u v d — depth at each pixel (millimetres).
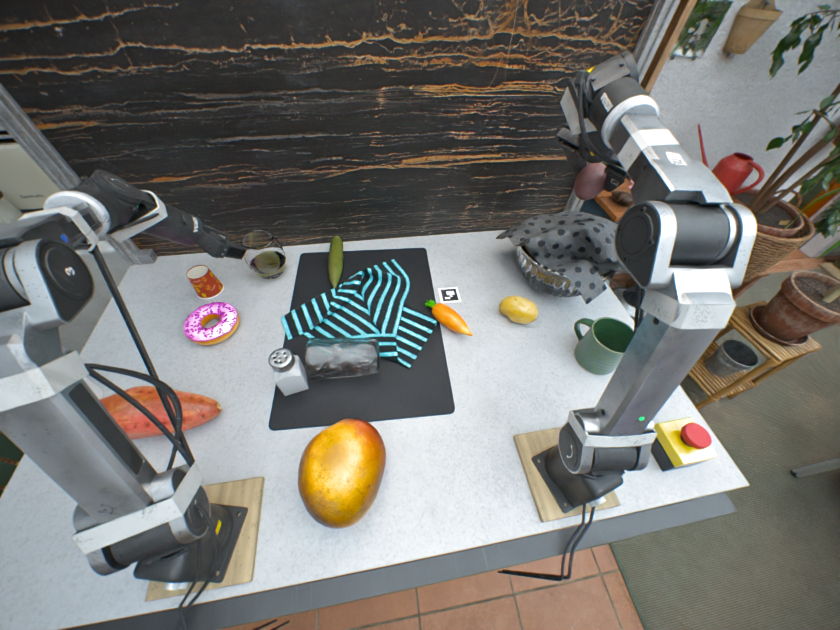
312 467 419
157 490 327
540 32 579
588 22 578
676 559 1137
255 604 414
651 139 317
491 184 812
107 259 881
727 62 1162
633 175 330
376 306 721
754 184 1138
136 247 777
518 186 830
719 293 273
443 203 833
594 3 557
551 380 635
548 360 664
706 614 1045
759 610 1054
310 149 673
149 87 546
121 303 365
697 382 1435
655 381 320
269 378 614
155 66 526
